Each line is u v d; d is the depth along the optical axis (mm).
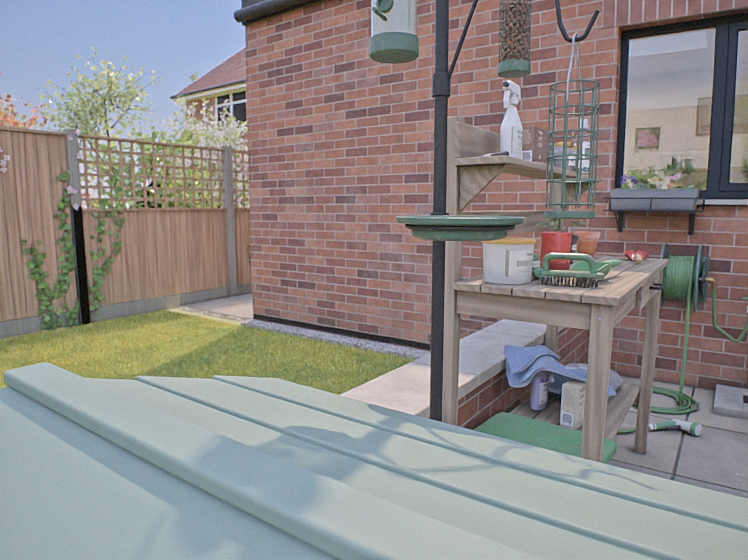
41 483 344
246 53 4707
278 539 269
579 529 317
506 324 2476
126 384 567
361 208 4154
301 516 262
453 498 353
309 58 4283
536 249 3371
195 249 5910
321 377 3397
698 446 2177
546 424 1680
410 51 691
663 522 353
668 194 2700
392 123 3892
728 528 361
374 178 4047
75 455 368
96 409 399
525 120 3309
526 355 1879
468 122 3538
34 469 360
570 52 3096
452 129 1358
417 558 229
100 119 30744
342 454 426
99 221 4947
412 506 321
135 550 277
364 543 240
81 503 319
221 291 6260
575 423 1695
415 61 3716
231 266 6306
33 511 318
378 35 687
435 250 965
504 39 1053
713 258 2791
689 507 388
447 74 915
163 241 5568
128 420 379
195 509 299
